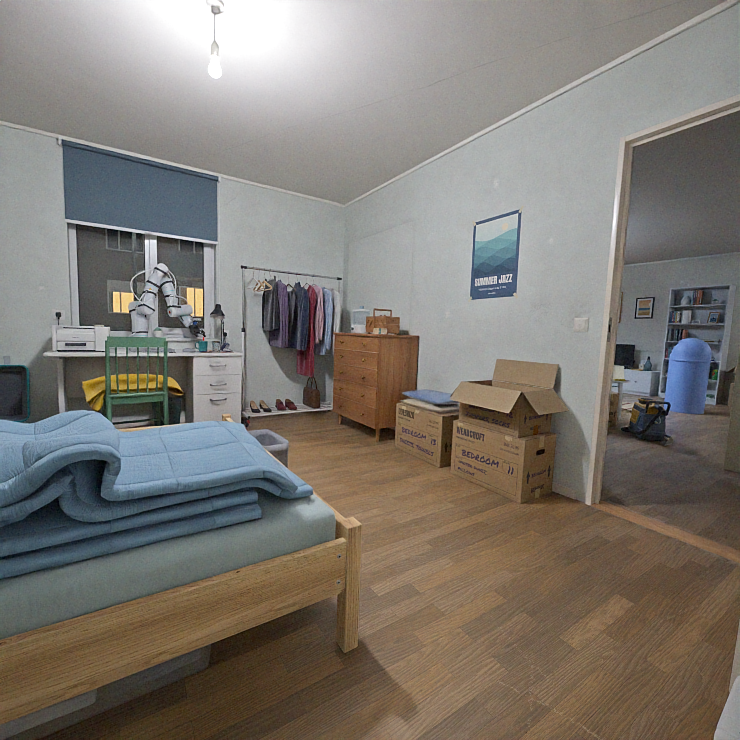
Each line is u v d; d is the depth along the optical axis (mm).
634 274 7338
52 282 3153
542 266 2442
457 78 2240
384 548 1697
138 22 1900
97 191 3241
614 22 1798
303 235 4309
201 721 919
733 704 771
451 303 3126
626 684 1059
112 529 858
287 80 2312
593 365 2191
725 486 2582
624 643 1204
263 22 1877
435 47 2003
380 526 1890
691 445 3608
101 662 785
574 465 2298
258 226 4025
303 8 1787
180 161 3503
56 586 762
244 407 4141
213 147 3209
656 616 1328
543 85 2272
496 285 2744
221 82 2351
